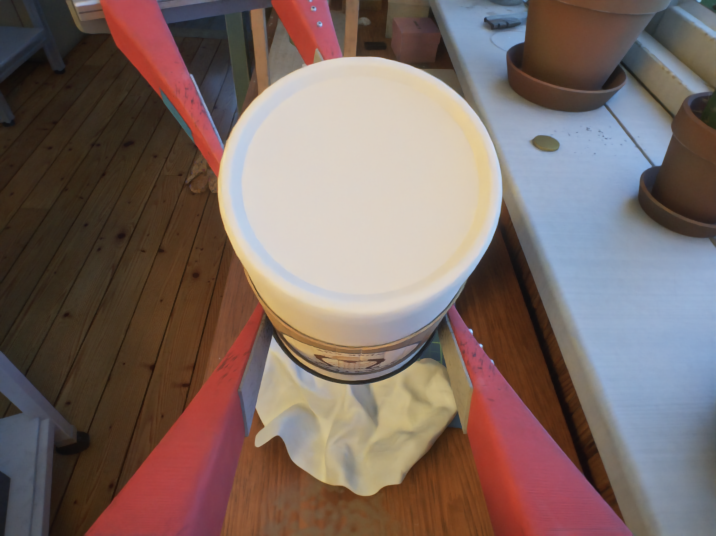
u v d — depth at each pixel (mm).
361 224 104
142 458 1125
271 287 99
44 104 2214
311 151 109
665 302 291
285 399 459
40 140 2009
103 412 1198
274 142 110
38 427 950
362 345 132
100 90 2339
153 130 2118
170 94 203
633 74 531
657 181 348
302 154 109
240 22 1310
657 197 348
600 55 418
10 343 1318
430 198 106
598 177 383
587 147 414
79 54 2603
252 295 567
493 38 581
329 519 402
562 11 400
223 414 130
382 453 400
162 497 106
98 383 1252
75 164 1907
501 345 540
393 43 947
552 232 331
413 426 418
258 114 110
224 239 1662
